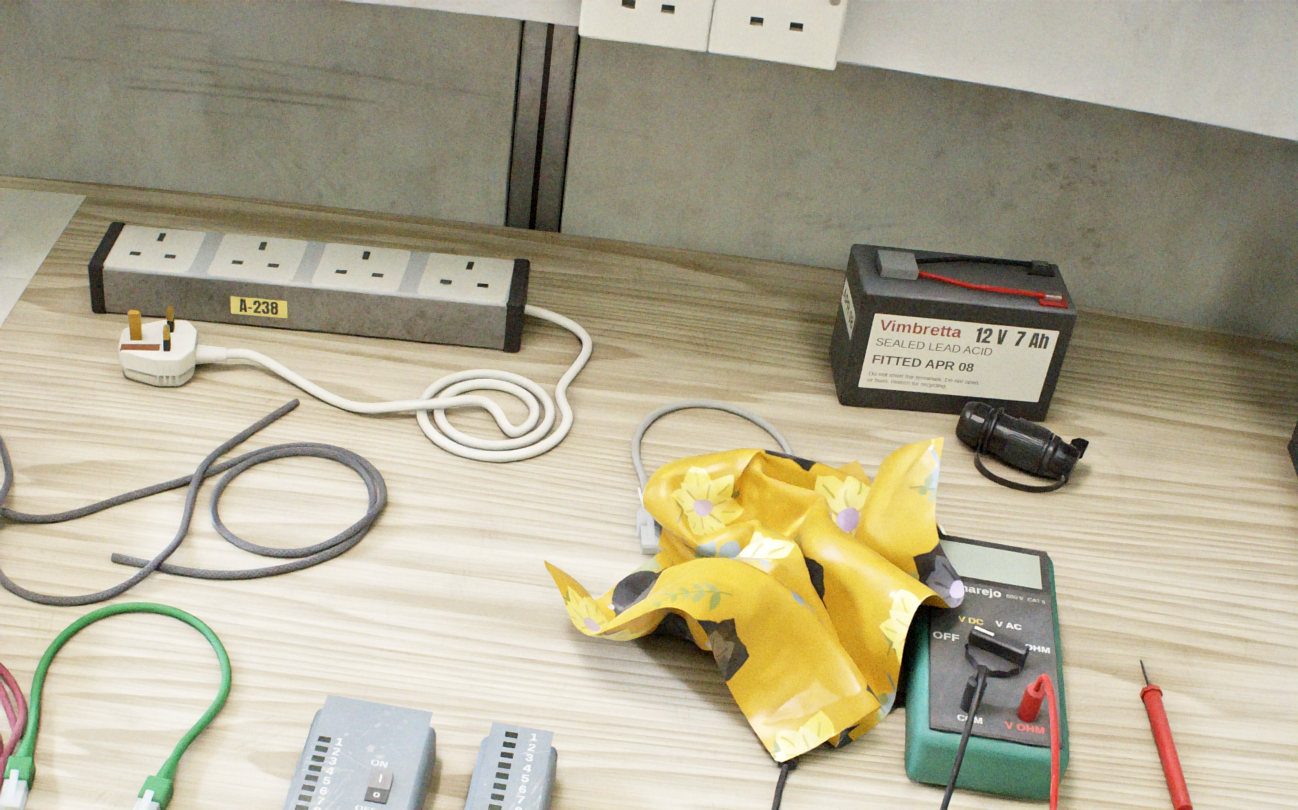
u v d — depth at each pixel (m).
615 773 0.874
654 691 0.924
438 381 1.105
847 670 0.896
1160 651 1.008
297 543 0.974
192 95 1.230
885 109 1.231
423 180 1.277
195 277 1.108
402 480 1.032
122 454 1.013
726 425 1.123
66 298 1.134
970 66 0.951
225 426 1.048
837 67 1.210
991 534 1.073
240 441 1.035
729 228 1.300
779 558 0.921
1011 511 1.095
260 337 1.128
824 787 0.887
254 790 0.828
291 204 1.269
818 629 0.898
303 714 0.873
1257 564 1.090
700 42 0.915
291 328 1.137
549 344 1.168
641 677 0.931
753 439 1.115
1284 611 1.056
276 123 1.246
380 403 1.071
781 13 0.902
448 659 0.920
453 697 0.898
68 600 0.903
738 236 1.305
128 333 1.069
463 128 1.248
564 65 1.209
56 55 1.206
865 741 0.917
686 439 1.105
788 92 1.224
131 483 0.993
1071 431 1.177
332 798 0.798
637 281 1.247
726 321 1.222
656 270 1.263
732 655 0.882
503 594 0.966
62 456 1.003
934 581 0.956
